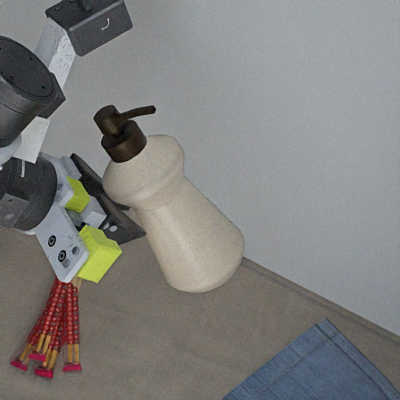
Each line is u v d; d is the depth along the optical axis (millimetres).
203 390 899
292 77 728
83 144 987
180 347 924
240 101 787
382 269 871
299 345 930
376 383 912
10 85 496
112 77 861
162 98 845
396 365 930
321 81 714
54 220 583
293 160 813
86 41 547
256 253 973
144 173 627
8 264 964
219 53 753
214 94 799
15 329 921
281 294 969
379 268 872
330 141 765
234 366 916
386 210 797
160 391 894
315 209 853
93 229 568
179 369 910
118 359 911
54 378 893
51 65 552
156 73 820
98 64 856
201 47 759
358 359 928
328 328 947
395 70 662
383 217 807
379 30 640
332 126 749
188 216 657
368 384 909
